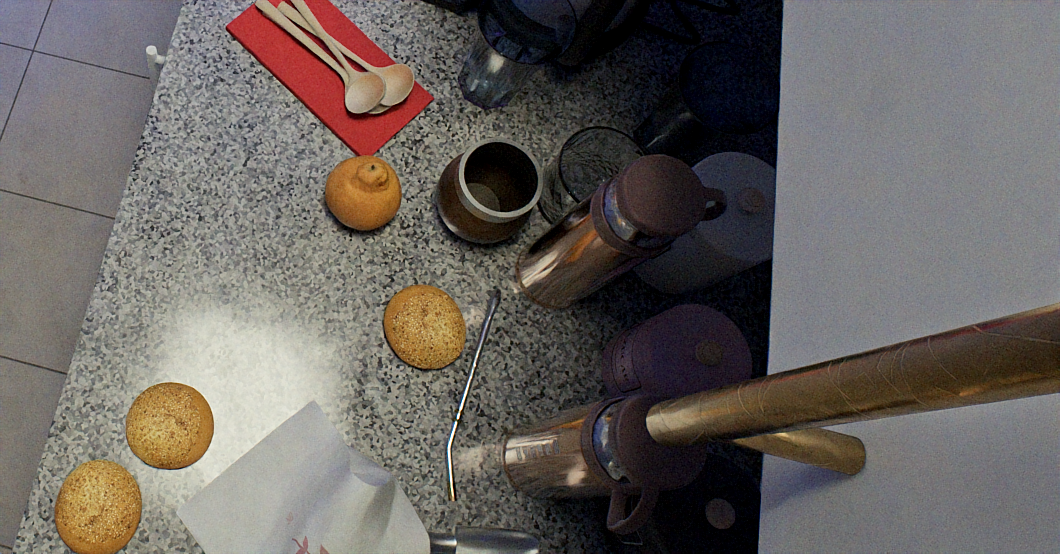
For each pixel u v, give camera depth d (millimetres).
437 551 804
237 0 1014
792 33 322
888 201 248
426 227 925
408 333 855
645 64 994
